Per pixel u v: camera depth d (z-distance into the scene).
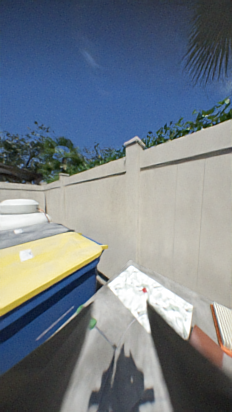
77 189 1.554
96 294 0.484
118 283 0.544
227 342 0.301
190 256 0.623
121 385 0.248
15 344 0.384
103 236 1.196
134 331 0.349
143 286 0.526
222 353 0.281
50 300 0.473
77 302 0.599
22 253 0.588
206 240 0.567
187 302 0.449
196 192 0.583
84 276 0.622
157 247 0.761
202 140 0.542
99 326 0.363
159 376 0.261
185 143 0.593
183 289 0.513
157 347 0.060
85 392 0.238
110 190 1.062
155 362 0.283
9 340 0.369
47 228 1.083
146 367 0.275
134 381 0.253
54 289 0.467
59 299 0.508
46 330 0.471
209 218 0.552
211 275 0.563
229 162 0.490
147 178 0.777
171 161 0.659
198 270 0.601
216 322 0.367
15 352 0.387
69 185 1.740
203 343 0.301
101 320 0.381
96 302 0.447
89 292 0.669
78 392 0.238
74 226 1.716
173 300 0.454
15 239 0.811
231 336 0.314
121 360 0.286
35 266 0.477
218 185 0.520
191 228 0.610
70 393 0.237
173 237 0.681
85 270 0.603
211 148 0.521
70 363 0.050
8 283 0.386
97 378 0.257
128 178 0.833
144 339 0.330
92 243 0.746
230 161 0.487
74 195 1.637
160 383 0.251
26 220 1.325
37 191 2.653
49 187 2.516
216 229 0.537
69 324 0.058
